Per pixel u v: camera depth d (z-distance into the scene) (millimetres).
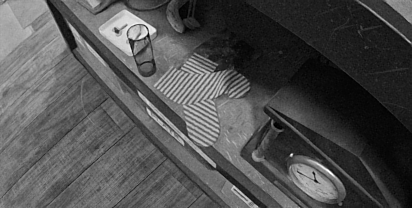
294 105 369
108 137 1235
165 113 642
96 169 1155
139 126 1161
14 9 1727
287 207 538
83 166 1157
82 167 1154
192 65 706
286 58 734
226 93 647
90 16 807
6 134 1205
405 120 146
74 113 1290
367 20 129
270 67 717
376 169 293
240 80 690
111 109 1308
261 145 476
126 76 691
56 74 1407
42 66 1436
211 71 699
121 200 1092
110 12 814
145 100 694
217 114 645
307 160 396
